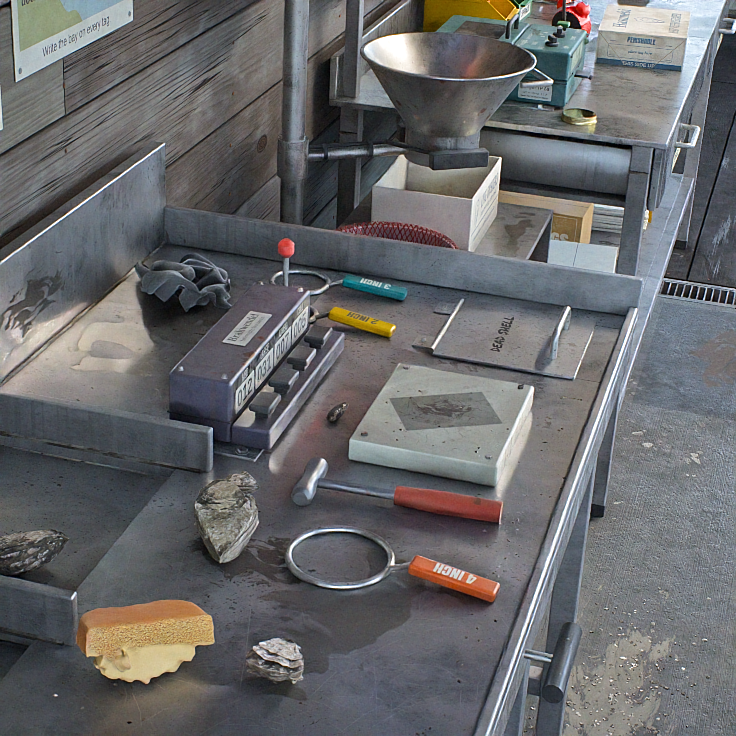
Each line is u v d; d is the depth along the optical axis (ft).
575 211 13.481
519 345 7.011
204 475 5.883
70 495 5.809
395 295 7.415
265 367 6.351
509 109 10.570
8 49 6.413
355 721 4.638
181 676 4.790
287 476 5.905
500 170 10.781
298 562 5.384
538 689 8.266
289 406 6.214
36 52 6.637
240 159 9.368
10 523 5.617
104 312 7.157
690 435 12.610
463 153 9.241
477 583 5.231
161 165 7.749
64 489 5.845
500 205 10.250
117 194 7.292
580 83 11.232
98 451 5.989
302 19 8.796
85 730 4.544
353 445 5.998
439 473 5.940
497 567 5.415
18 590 4.869
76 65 7.038
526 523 5.684
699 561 10.938
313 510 5.695
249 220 7.755
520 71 8.995
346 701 4.720
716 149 19.405
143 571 5.291
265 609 5.126
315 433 6.219
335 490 5.783
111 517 5.685
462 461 5.891
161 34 7.907
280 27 9.674
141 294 7.359
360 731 4.598
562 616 8.016
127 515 5.703
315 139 10.806
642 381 13.454
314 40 10.388
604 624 10.204
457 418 6.181
